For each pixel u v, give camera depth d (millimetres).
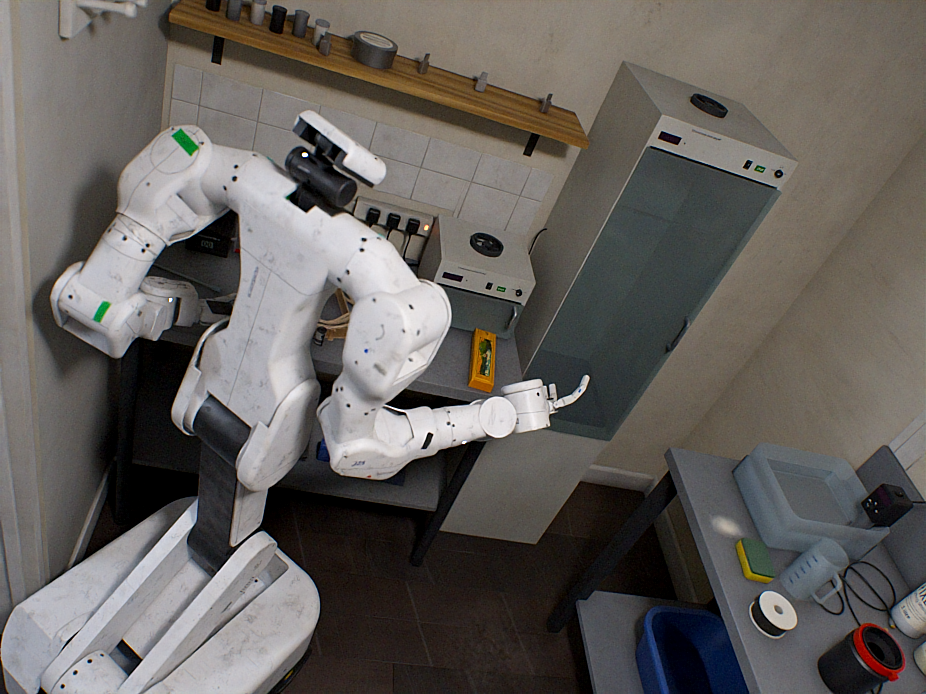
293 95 1830
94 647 1497
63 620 1513
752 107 1932
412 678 2069
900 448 1866
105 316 1108
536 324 2019
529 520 2506
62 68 1077
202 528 1528
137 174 1086
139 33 1452
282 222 1064
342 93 1835
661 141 1589
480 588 2384
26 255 1120
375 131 1904
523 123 1713
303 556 2252
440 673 2110
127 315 1115
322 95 1835
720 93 1900
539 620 2365
